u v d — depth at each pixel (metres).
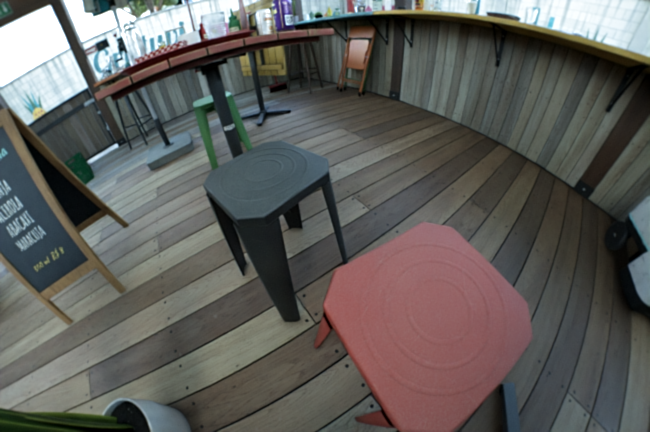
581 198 0.912
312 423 0.446
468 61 1.277
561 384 0.348
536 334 0.492
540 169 1.185
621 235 0.527
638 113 0.425
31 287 0.459
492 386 0.158
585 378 0.323
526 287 0.622
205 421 0.437
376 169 1.213
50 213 0.474
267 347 0.610
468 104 1.501
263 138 1.633
